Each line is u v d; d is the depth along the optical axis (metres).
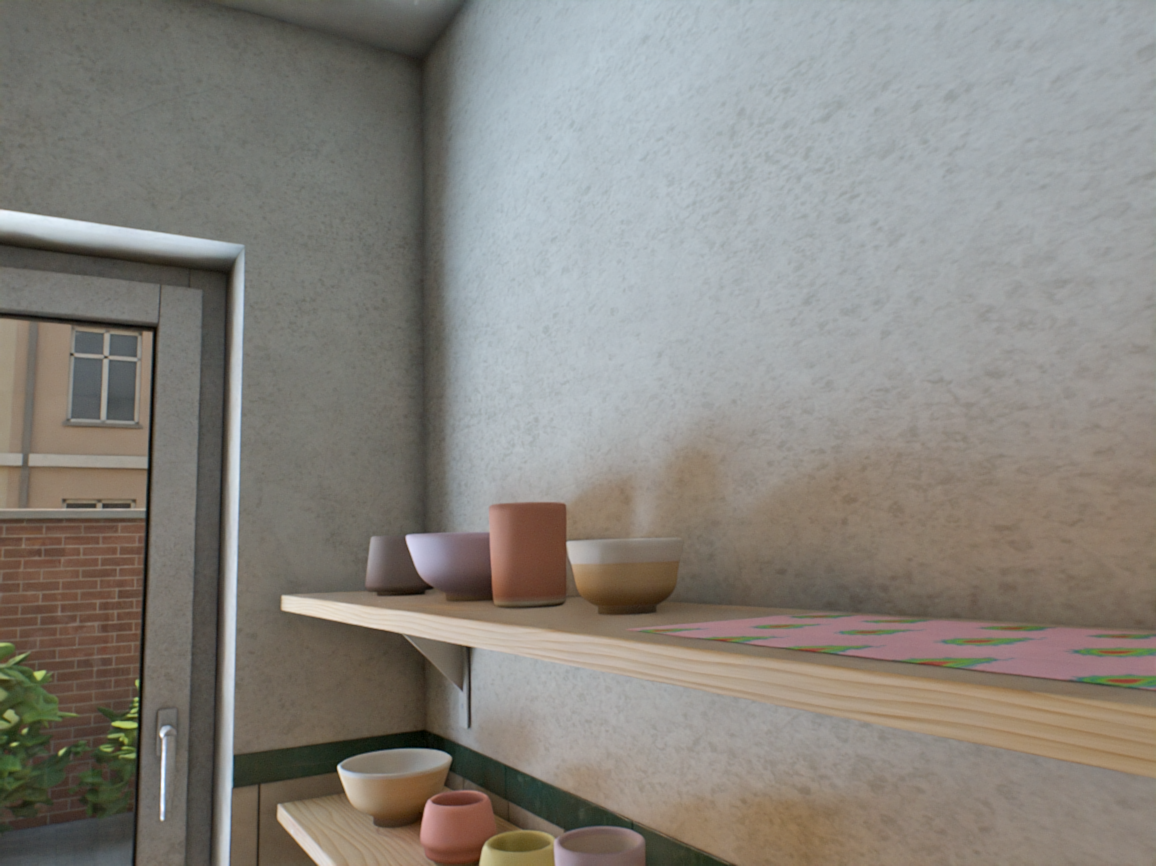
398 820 1.162
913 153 0.659
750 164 0.816
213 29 1.424
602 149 1.046
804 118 0.759
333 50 1.524
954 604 0.611
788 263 0.767
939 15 0.644
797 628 0.558
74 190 1.289
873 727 0.666
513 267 1.240
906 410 0.653
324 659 1.378
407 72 1.591
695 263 0.881
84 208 1.292
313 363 1.432
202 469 1.465
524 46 1.243
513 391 1.222
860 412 0.691
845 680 0.384
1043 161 0.570
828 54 0.738
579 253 1.082
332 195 1.487
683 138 0.908
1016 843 0.565
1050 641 0.451
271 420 1.387
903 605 0.648
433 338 1.496
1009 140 0.591
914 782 0.632
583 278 1.071
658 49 0.955
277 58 1.471
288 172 1.454
